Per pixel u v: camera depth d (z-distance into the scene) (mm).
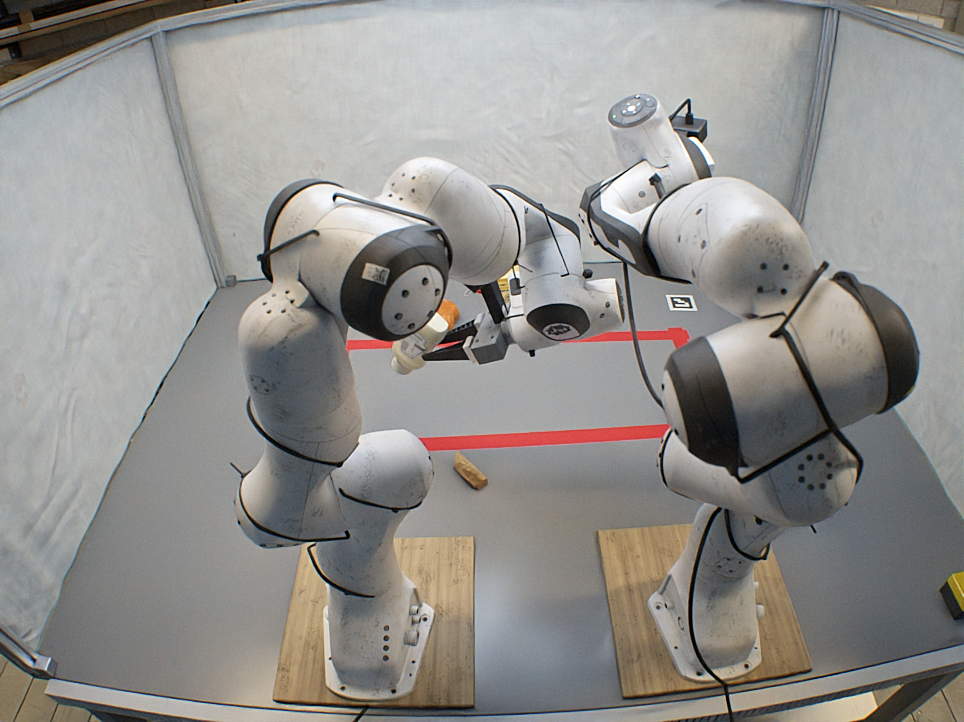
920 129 1101
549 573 1039
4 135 875
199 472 1246
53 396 1046
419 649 914
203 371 1521
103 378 1228
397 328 533
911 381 419
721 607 845
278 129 1576
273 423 597
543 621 966
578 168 1672
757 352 439
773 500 490
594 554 1064
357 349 1565
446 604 987
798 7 1360
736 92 1523
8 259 913
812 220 1657
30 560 920
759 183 1688
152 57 1379
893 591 937
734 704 826
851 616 913
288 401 571
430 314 548
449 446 1288
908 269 1222
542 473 1220
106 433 1223
